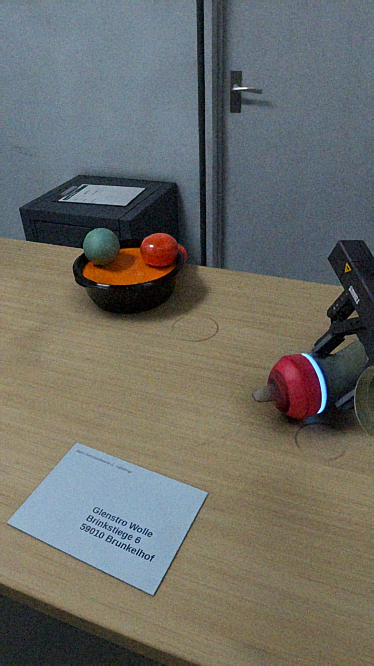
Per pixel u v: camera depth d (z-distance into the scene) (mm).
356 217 1915
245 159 1948
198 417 565
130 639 369
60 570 414
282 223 2042
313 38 1627
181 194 2033
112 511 460
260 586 398
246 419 560
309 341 683
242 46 1720
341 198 1896
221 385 611
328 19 1580
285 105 1781
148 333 711
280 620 374
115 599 392
